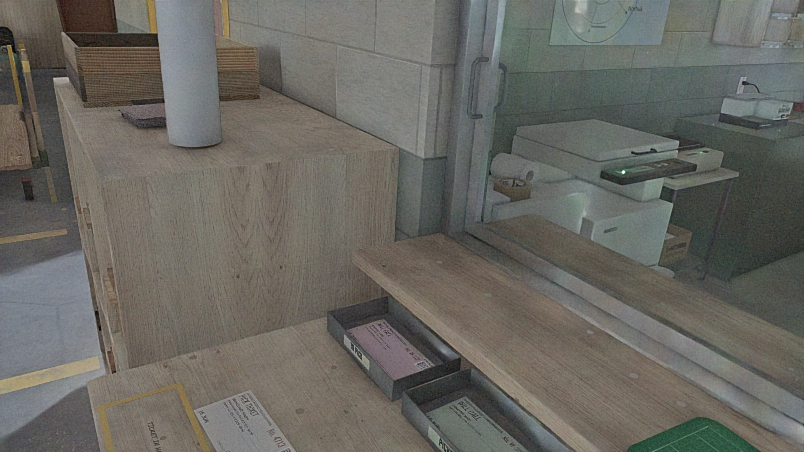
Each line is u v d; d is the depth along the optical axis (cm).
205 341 126.5
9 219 386.0
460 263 123.4
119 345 151.8
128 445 88.1
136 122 141.0
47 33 956.9
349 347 111.8
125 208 107.5
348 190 132.6
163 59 118.8
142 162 115.0
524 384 86.1
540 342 96.8
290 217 126.9
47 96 764.1
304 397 100.4
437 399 101.1
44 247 350.0
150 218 110.6
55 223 383.9
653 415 81.2
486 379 100.5
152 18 356.1
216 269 121.8
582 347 96.1
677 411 82.3
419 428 93.4
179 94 120.2
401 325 122.8
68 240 360.8
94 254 186.1
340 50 153.0
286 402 98.9
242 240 122.7
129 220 108.7
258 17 199.9
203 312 123.7
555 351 94.6
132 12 404.8
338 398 100.6
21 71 864.0
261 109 168.4
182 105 121.1
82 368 245.3
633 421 79.8
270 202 123.0
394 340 117.1
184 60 117.6
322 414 96.7
